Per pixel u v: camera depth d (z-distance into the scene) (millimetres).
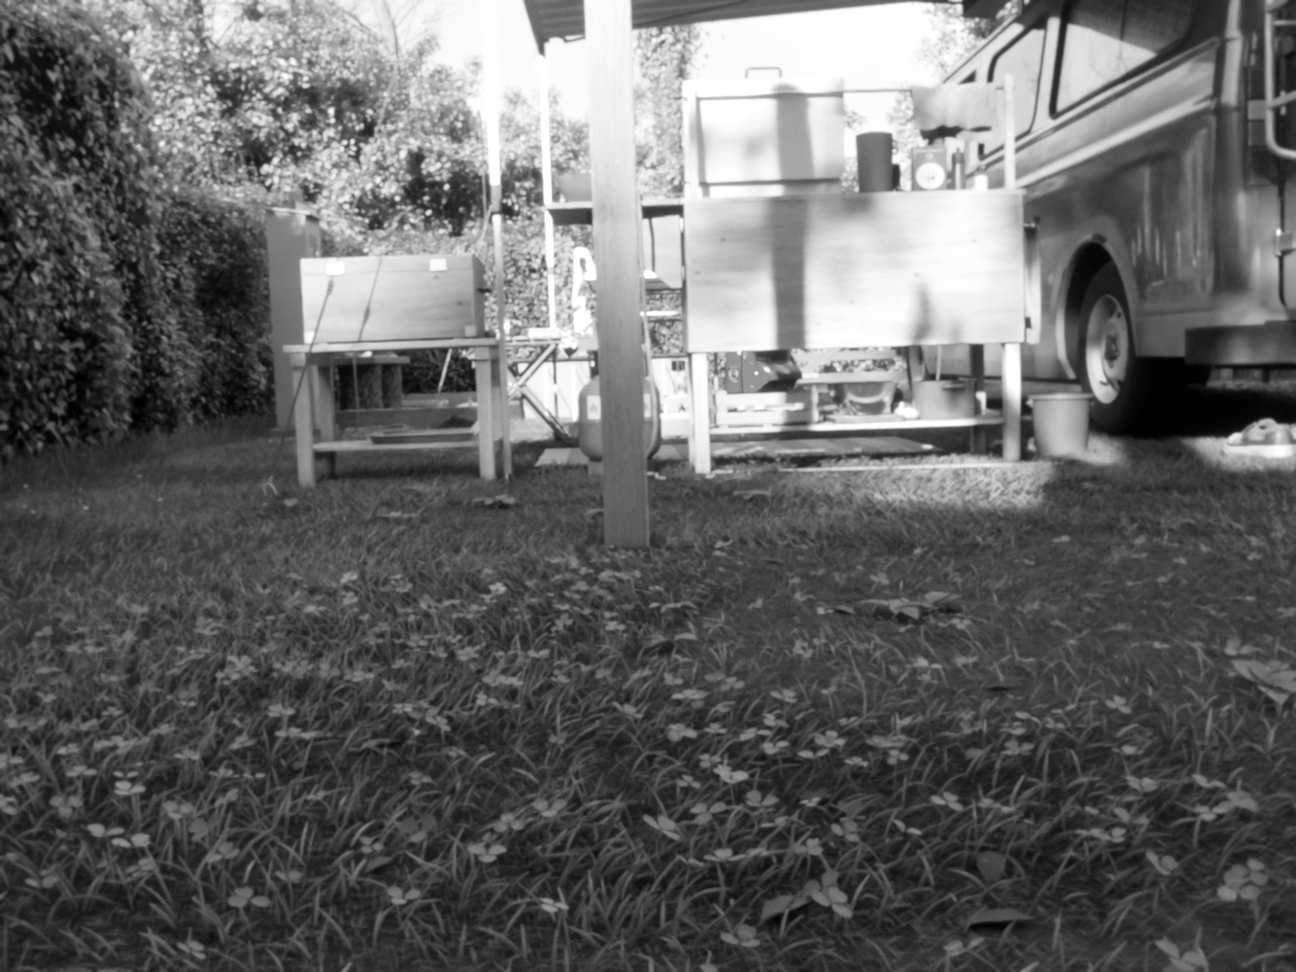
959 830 844
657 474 3570
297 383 3699
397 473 4024
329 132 13131
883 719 1171
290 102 13707
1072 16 4981
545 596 1733
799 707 1179
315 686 1333
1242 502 2554
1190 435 4441
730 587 1812
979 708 1194
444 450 4797
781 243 3633
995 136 6144
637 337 2251
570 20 5642
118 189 5778
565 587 1794
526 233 11353
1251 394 6309
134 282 6175
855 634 1532
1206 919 731
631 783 998
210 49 12345
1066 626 1447
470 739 1153
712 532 2374
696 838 833
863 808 888
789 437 5268
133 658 1422
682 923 758
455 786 1024
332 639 1548
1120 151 4269
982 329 3666
